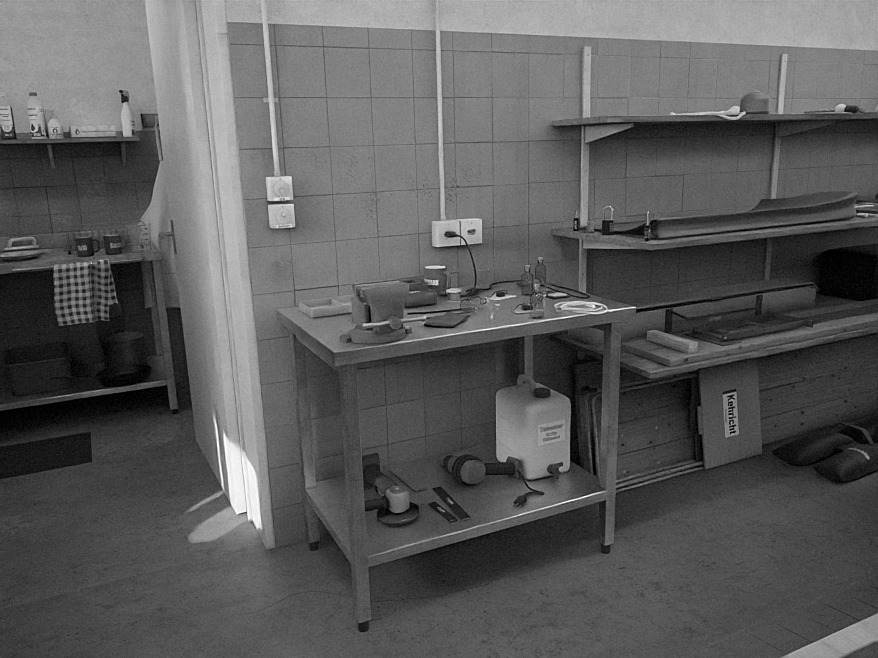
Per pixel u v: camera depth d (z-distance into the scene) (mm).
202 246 2656
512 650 2016
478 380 2793
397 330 1968
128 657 2034
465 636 2080
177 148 2842
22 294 4012
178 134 2778
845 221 2746
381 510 2273
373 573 2404
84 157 4004
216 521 2775
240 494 2800
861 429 3072
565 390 2987
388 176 2463
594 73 2731
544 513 2311
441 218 2573
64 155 3961
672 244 2336
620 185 2892
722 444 3098
